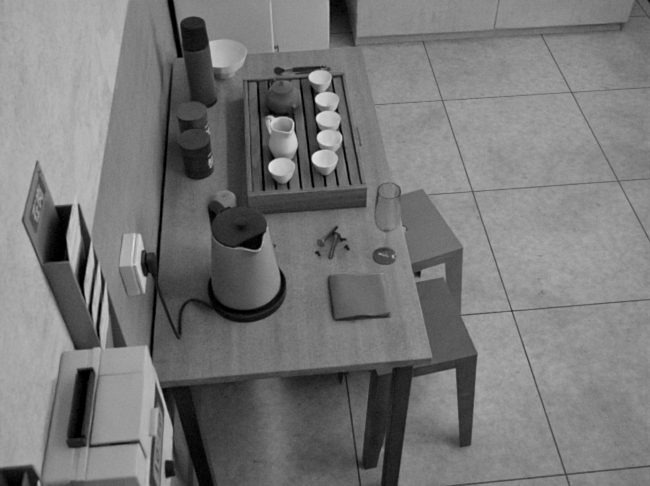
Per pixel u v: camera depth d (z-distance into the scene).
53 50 1.095
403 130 3.312
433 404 2.386
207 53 2.122
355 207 1.956
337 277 1.777
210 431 2.322
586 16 3.744
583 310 2.640
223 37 2.552
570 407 2.379
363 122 2.198
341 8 4.003
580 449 2.282
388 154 3.203
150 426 0.994
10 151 0.884
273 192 1.896
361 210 1.952
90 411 0.957
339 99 2.170
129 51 1.704
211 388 2.426
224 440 2.302
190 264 1.826
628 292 2.695
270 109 2.099
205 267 1.820
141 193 1.721
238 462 2.253
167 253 1.850
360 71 2.371
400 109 3.413
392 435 1.933
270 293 1.696
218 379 1.619
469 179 3.097
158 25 2.203
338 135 2.005
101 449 0.929
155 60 2.092
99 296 1.126
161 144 2.087
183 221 1.925
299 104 2.108
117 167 1.479
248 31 2.545
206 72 2.156
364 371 2.469
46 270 0.970
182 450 2.052
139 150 1.737
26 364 0.884
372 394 2.033
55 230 1.028
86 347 1.093
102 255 1.301
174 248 1.862
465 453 2.273
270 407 2.379
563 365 2.486
